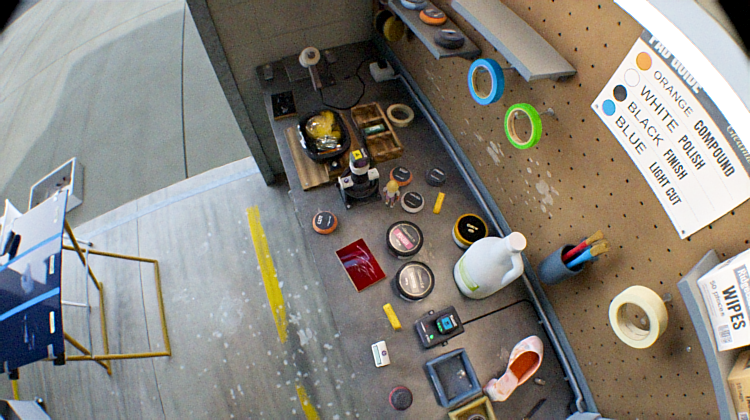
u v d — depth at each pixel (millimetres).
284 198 2071
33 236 993
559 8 455
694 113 300
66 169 2051
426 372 839
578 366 753
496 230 1002
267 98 1233
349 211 1029
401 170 1069
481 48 726
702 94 274
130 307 1736
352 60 1343
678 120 333
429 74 1033
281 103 1202
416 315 902
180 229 1962
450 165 1116
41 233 1000
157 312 1737
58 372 1512
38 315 863
